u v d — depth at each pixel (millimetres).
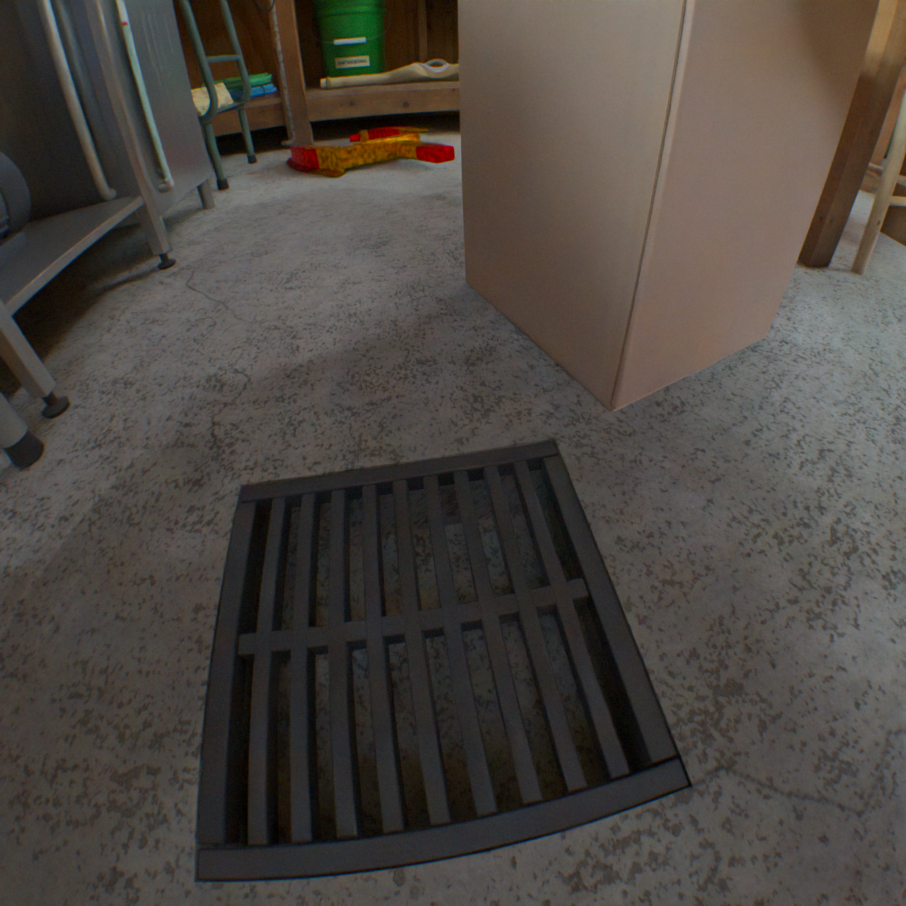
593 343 440
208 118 967
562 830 204
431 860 192
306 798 201
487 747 322
